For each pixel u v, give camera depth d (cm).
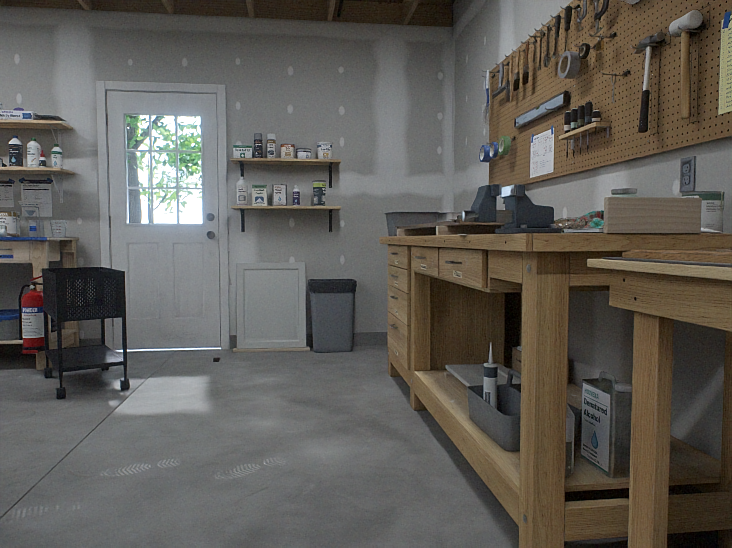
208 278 455.0
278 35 450.8
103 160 438.2
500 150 335.8
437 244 222.0
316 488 203.3
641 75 210.8
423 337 293.0
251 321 453.0
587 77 249.5
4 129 429.5
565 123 258.8
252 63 449.6
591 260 132.0
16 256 381.8
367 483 207.4
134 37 437.4
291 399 316.0
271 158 434.3
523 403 152.0
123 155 440.8
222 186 450.6
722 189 174.8
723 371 175.0
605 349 241.5
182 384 348.8
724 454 161.3
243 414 289.1
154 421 278.2
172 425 272.2
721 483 162.6
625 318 226.7
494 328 306.8
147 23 437.9
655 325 121.3
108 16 434.0
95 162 439.1
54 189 436.4
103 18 433.7
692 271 98.5
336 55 457.5
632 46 203.5
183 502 192.6
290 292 458.7
